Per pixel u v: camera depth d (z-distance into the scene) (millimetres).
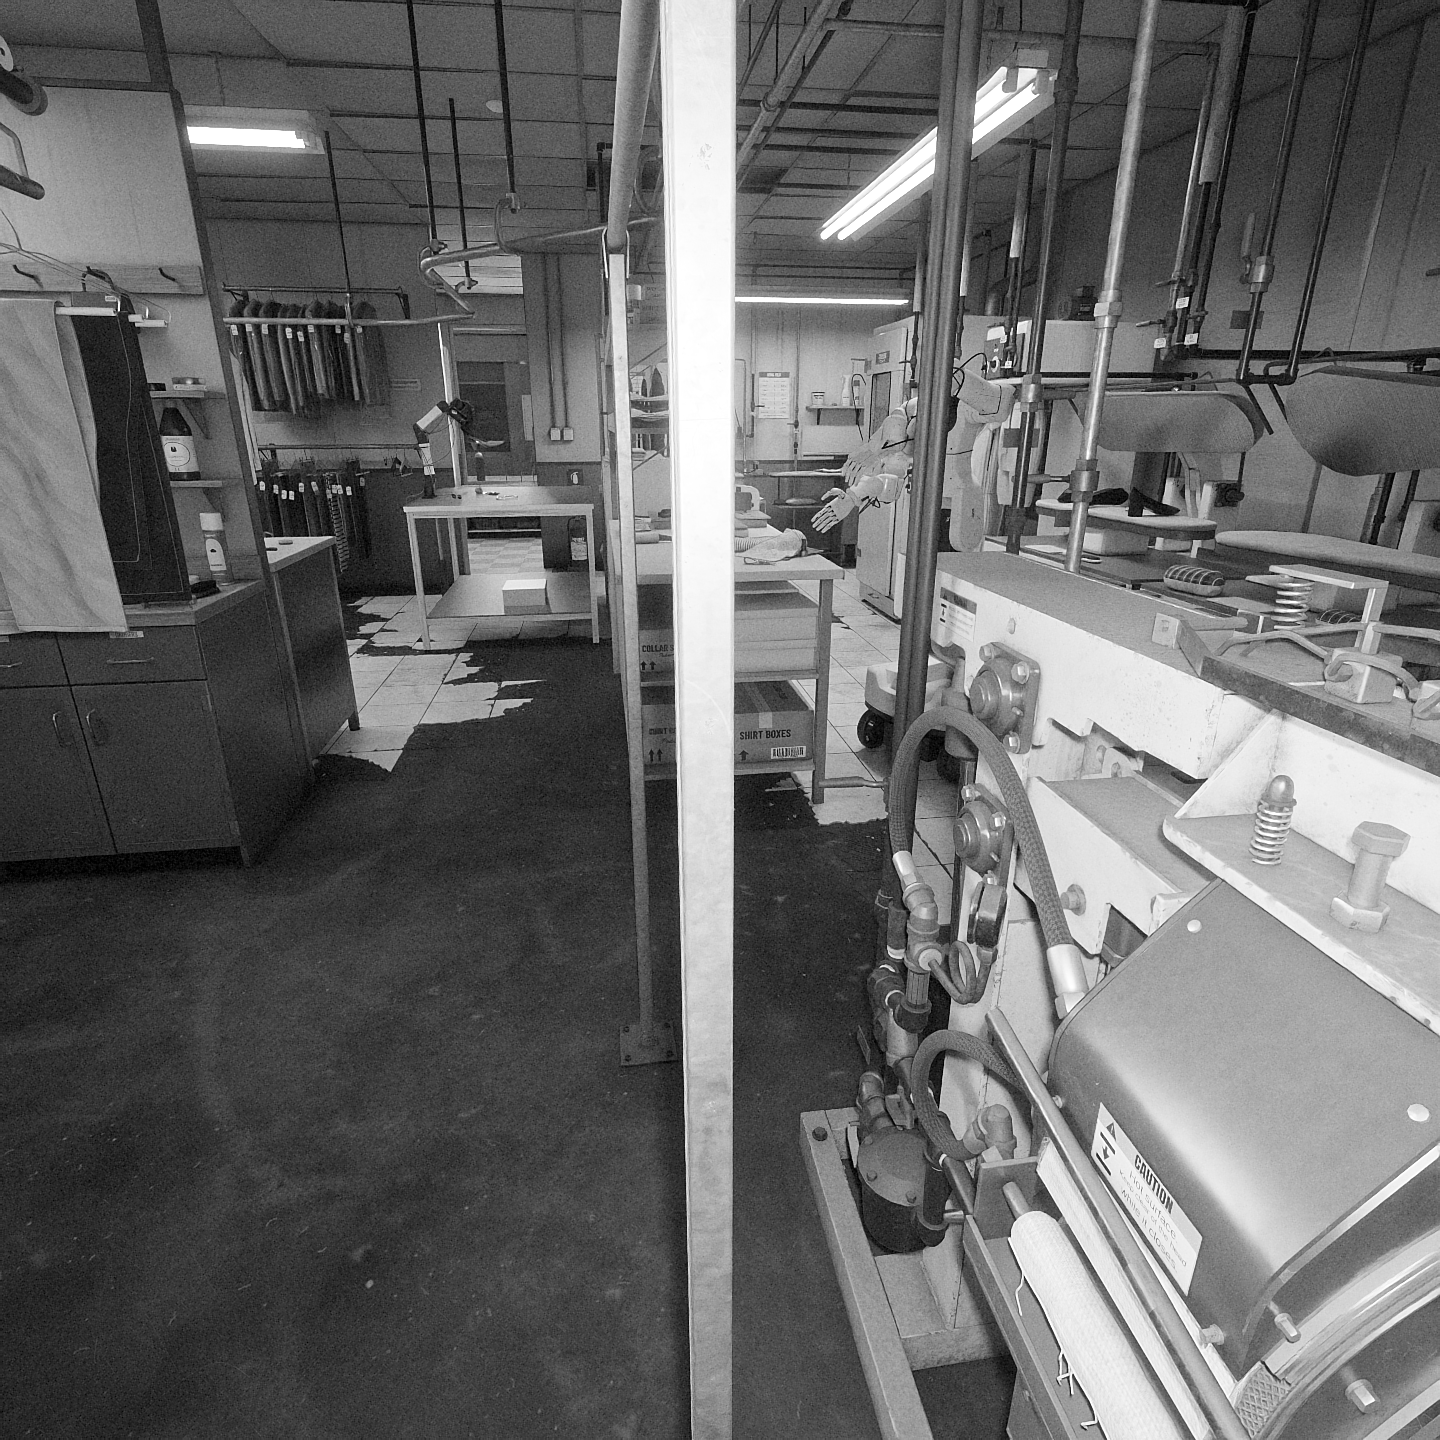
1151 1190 509
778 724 3085
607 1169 1612
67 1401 1232
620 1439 1185
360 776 3418
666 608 3636
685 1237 1478
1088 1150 579
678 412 371
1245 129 3932
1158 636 737
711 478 382
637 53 644
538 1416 1212
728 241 350
